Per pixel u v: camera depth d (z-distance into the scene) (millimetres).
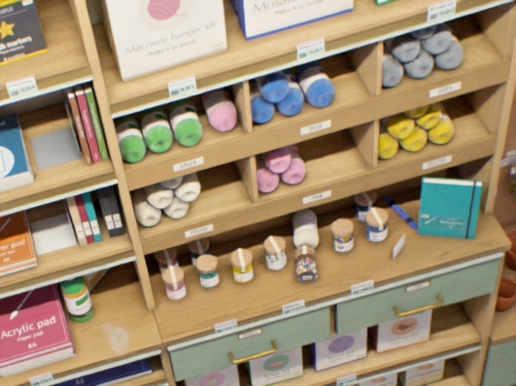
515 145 3173
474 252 2843
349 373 3226
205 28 2295
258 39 2362
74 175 2478
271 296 2862
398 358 3231
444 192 2757
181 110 2525
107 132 2373
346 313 2922
